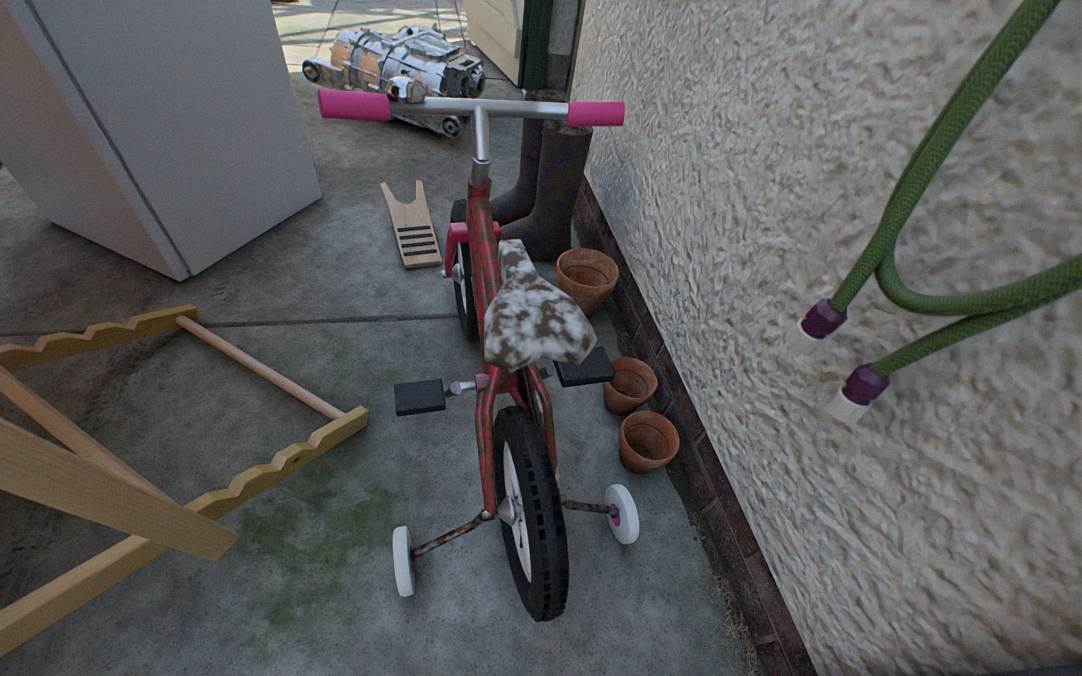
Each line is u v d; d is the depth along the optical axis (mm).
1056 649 328
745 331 670
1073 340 311
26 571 640
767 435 637
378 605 682
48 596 448
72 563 656
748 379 670
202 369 903
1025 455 344
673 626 719
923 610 430
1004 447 357
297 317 1026
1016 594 353
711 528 814
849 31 466
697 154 759
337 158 1491
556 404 969
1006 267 348
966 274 377
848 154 480
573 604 721
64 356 770
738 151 656
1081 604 313
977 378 374
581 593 733
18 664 572
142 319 864
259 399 878
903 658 452
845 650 523
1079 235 304
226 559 692
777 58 568
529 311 447
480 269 739
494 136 1750
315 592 681
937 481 412
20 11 628
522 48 1967
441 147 1635
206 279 1063
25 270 1004
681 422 898
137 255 1029
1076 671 296
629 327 1118
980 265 366
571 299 472
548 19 1898
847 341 499
